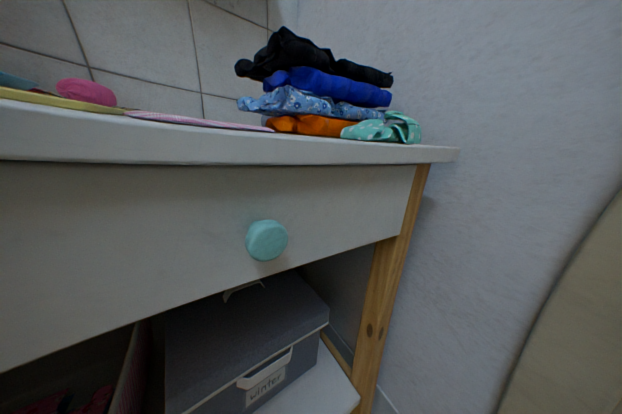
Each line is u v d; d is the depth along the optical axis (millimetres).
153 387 474
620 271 259
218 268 180
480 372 386
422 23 395
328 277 720
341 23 548
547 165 293
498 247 338
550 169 291
